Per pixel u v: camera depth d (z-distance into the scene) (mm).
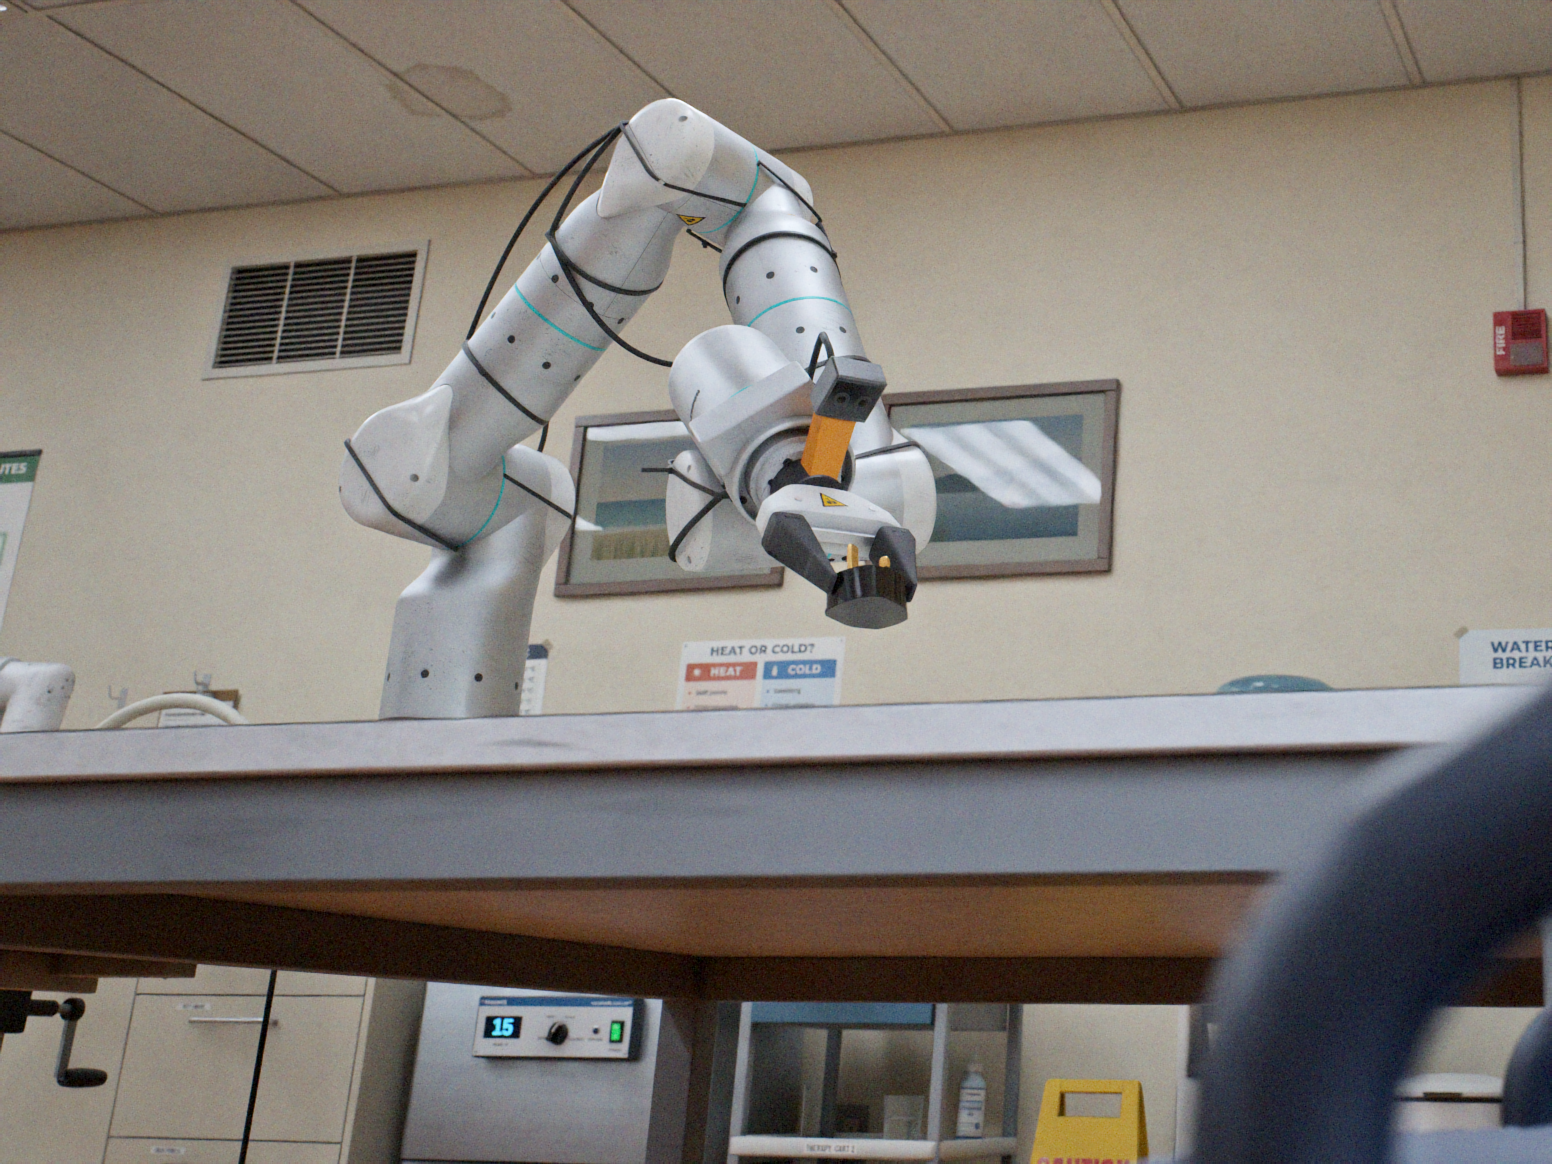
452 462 1914
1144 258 5014
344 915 1847
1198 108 5098
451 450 1911
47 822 995
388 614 5223
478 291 5489
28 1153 4318
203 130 5320
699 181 1878
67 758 992
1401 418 4708
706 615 4992
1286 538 4682
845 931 1963
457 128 5285
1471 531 4577
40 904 1531
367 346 5527
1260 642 4615
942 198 5218
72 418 5697
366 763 948
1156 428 4855
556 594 5090
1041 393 4936
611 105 5146
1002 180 5190
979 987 2335
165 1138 4409
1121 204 5080
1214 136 5078
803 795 897
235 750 969
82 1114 4316
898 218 5231
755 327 1818
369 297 5818
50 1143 4313
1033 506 4857
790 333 1799
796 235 1869
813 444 1530
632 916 1817
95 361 5744
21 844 994
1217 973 2271
